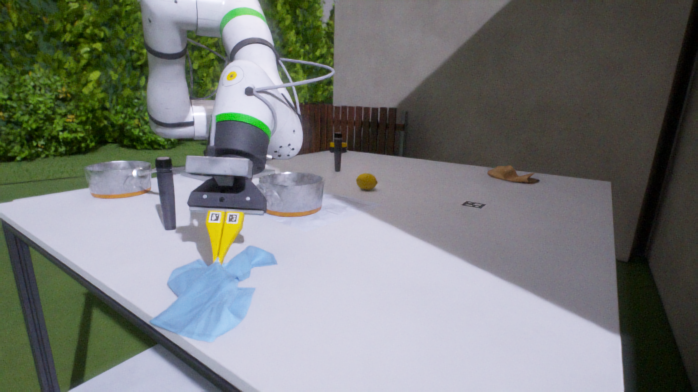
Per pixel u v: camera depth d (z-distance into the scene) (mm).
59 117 6151
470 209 978
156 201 983
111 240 712
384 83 4009
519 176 1382
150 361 1228
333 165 1590
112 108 7291
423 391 358
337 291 542
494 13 3049
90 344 1660
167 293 526
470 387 365
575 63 2690
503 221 884
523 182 1326
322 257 658
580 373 388
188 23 895
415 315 486
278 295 527
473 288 560
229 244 549
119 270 591
